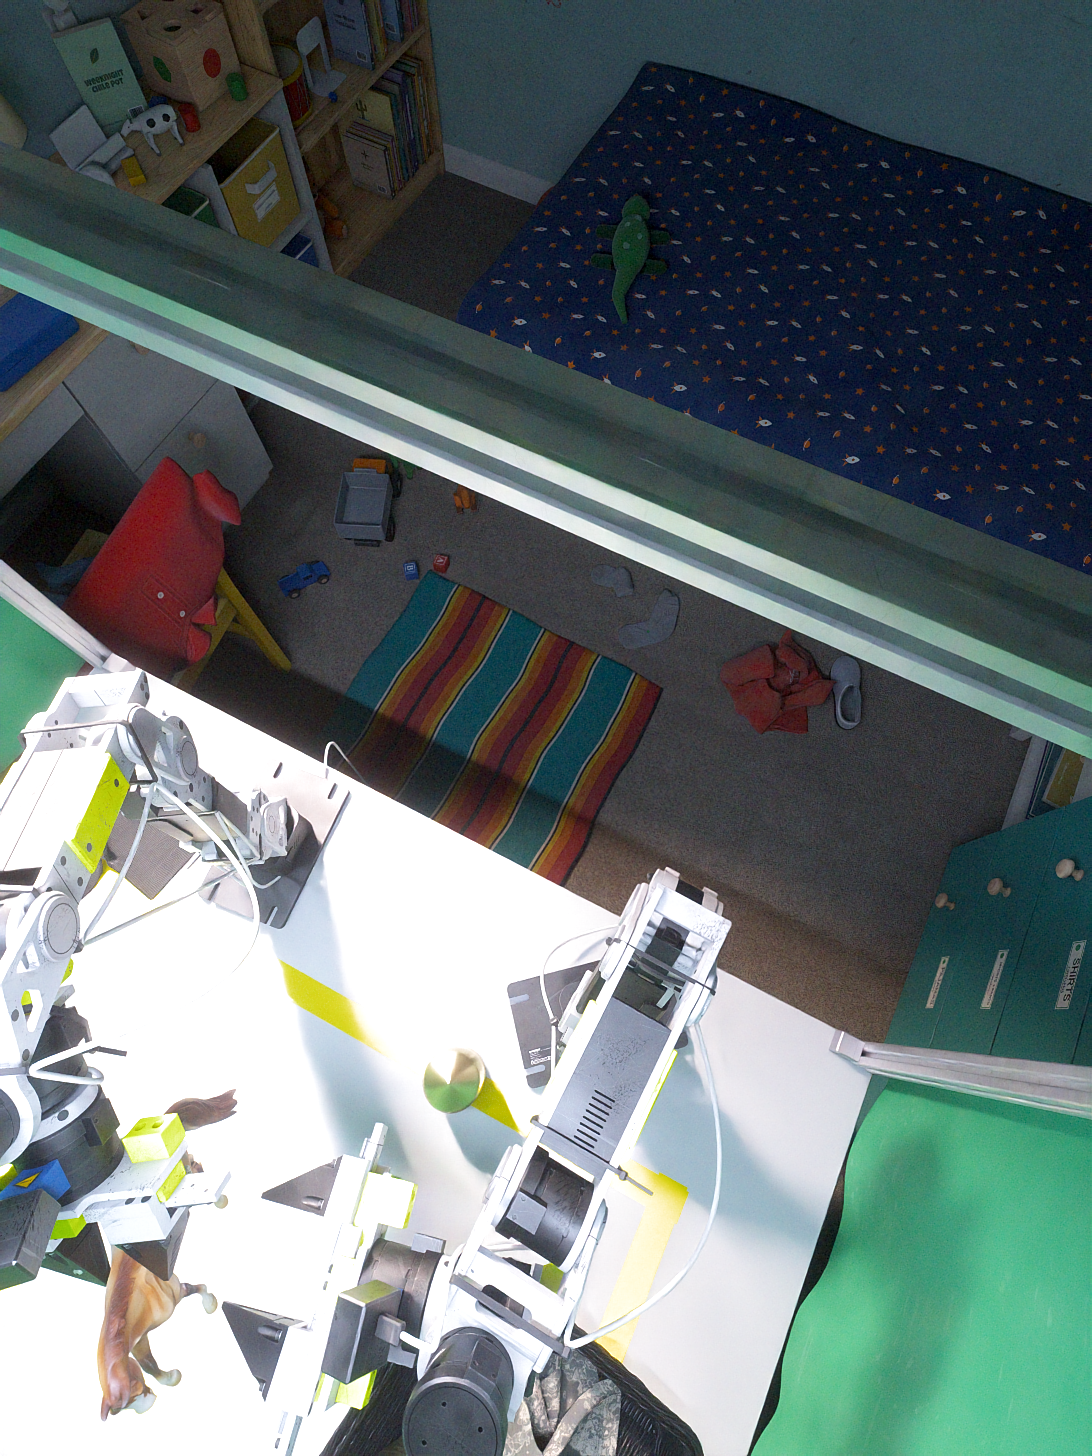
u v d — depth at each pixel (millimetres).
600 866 1780
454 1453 436
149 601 1273
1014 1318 570
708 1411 827
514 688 1932
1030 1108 669
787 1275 871
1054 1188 588
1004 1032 1197
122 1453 811
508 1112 928
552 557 2076
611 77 2120
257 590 2033
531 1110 929
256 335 208
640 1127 540
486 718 1902
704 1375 838
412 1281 531
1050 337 1680
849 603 187
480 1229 492
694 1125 924
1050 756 1706
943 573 189
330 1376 460
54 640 1064
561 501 210
